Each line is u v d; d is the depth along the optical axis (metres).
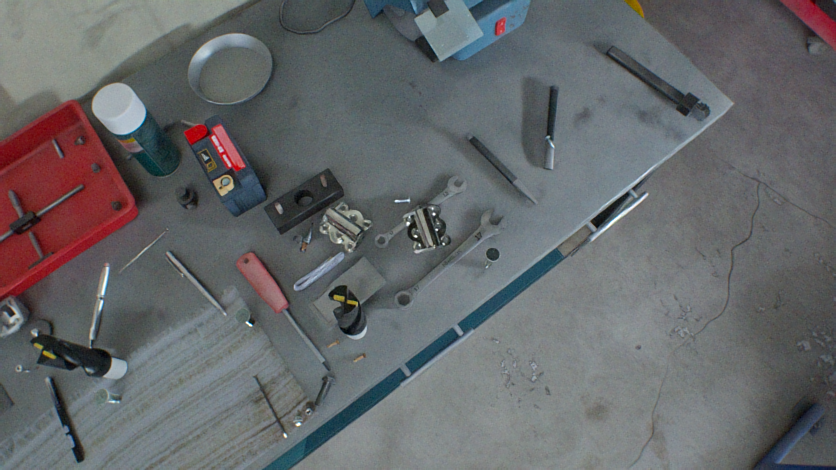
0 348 0.802
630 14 1.036
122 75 0.992
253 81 0.958
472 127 0.943
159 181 0.903
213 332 0.816
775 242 1.789
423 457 1.552
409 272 0.853
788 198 1.847
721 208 1.830
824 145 1.924
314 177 0.874
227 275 0.848
